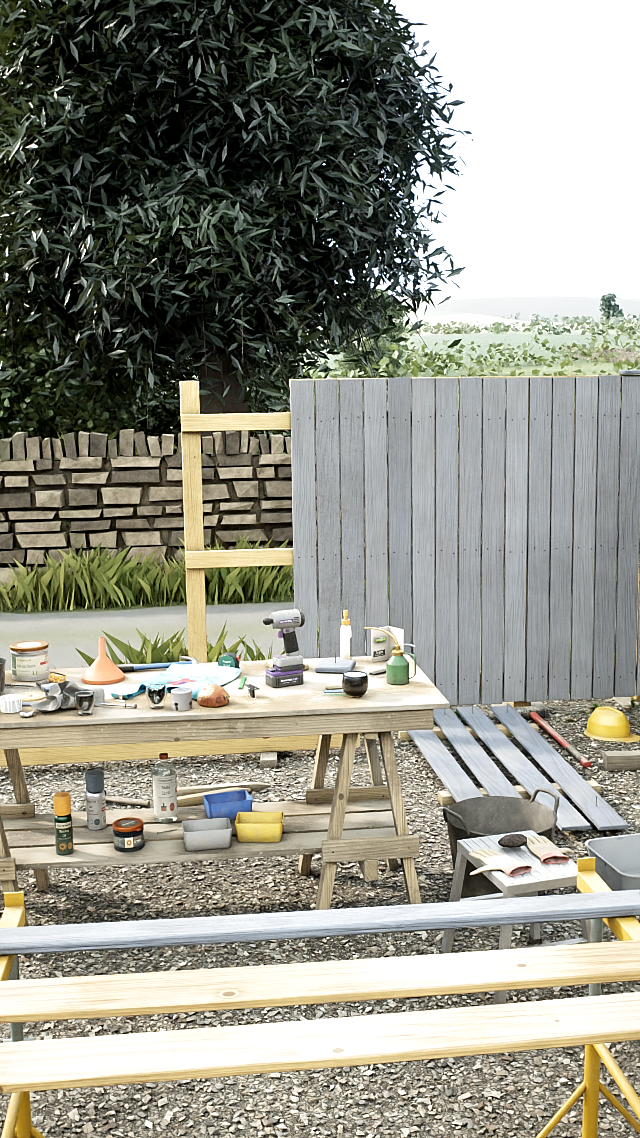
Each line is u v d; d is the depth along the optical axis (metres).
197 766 5.644
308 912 2.351
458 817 3.984
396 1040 1.888
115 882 4.301
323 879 3.824
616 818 4.682
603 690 6.522
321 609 6.268
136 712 3.651
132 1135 2.816
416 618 6.336
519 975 2.093
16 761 4.151
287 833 4.006
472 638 6.389
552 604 6.411
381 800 4.293
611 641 6.483
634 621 6.480
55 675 3.991
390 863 4.370
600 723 5.961
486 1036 1.895
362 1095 2.972
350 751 3.762
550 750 5.580
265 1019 3.340
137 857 3.796
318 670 4.122
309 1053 1.855
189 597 6.235
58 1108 2.927
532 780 5.157
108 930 2.282
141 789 5.318
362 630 6.312
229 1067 1.823
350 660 4.206
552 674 6.472
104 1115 2.889
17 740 3.579
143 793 5.244
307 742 5.716
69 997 2.038
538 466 6.285
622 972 2.097
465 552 6.311
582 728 6.158
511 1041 1.879
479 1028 1.920
